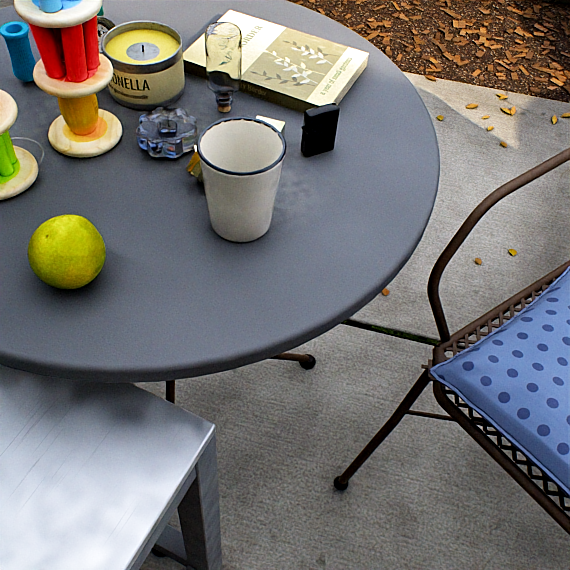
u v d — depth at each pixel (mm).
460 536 1181
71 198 681
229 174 569
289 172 720
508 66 2104
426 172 730
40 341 573
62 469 633
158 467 638
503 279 1556
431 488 1233
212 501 801
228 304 606
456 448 1285
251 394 1338
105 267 627
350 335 1438
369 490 1225
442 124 1906
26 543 589
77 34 618
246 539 1161
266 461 1251
